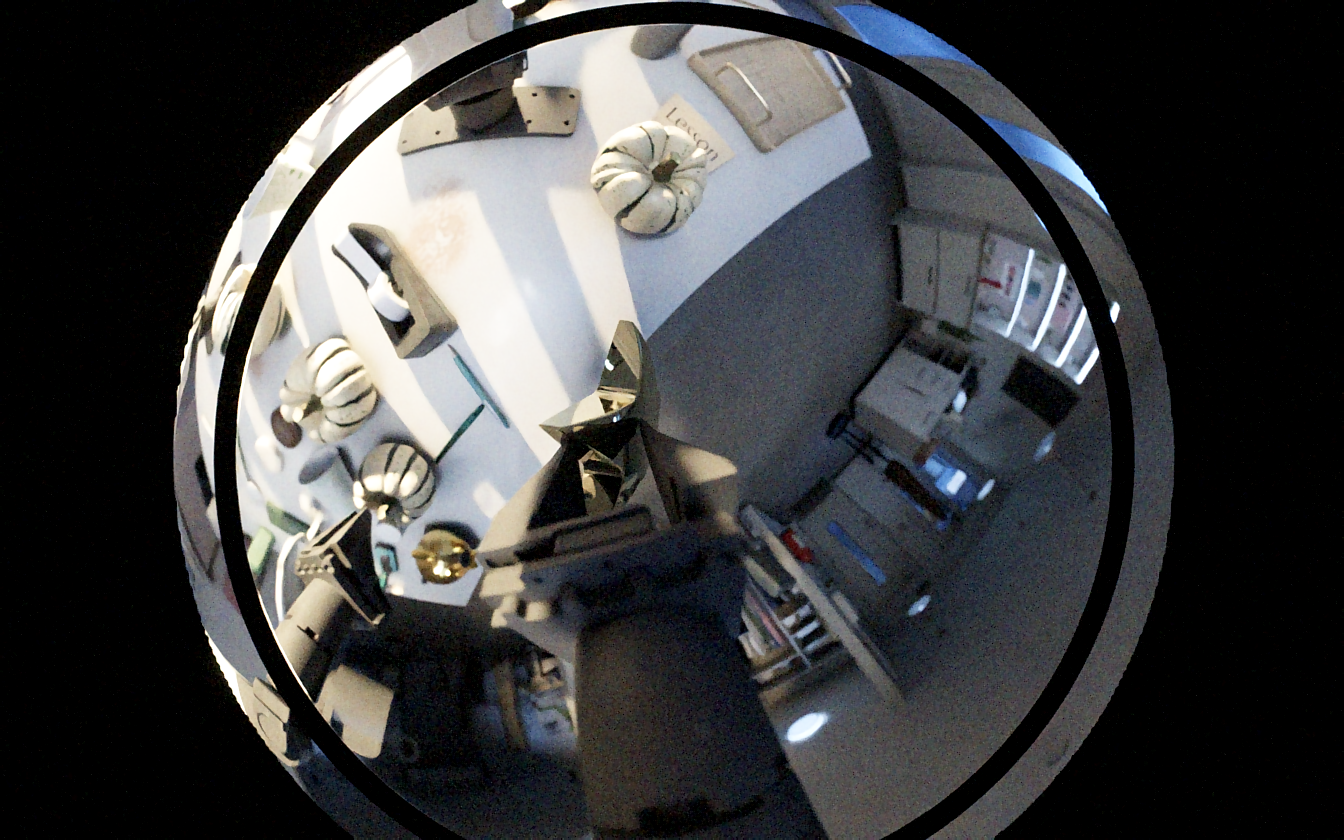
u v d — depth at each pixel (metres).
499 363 0.241
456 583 0.423
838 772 0.583
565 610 0.052
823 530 3.455
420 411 0.216
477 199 0.117
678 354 1.135
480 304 0.190
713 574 0.059
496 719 2.383
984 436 1.722
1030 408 0.881
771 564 1.515
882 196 0.801
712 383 1.341
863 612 2.518
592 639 0.054
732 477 0.076
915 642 1.426
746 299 1.077
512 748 1.572
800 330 1.357
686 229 0.229
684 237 0.236
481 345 0.218
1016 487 1.412
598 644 0.052
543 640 0.058
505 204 0.135
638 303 0.273
